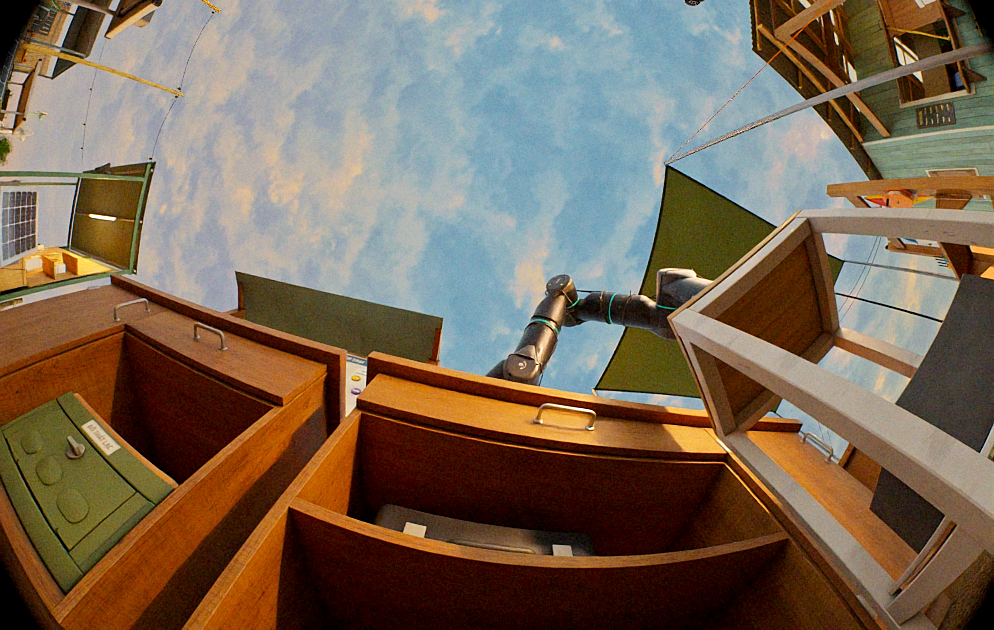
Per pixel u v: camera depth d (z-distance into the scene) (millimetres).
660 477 555
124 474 214
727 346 309
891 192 779
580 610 326
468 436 532
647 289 2136
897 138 1475
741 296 406
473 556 293
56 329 253
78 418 213
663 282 795
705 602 348
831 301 406
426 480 552
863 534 247
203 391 461
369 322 2060
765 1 1568
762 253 404
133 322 461
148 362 451
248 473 363
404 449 535
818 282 416
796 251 418
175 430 495
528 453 534
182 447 508
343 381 672
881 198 992
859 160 2229
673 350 2278
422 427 525
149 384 466
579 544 464
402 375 645
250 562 191
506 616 327
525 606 319
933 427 68
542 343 871
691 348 430
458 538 402
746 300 440
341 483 447
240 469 344
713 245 1959
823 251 384
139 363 454
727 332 328
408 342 2116
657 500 572
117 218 2041
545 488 556
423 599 317
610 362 2369
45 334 215
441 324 2033
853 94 1524
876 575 106
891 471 92
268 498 415
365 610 338
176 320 568
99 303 445
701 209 1890
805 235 380
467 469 544
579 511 573
